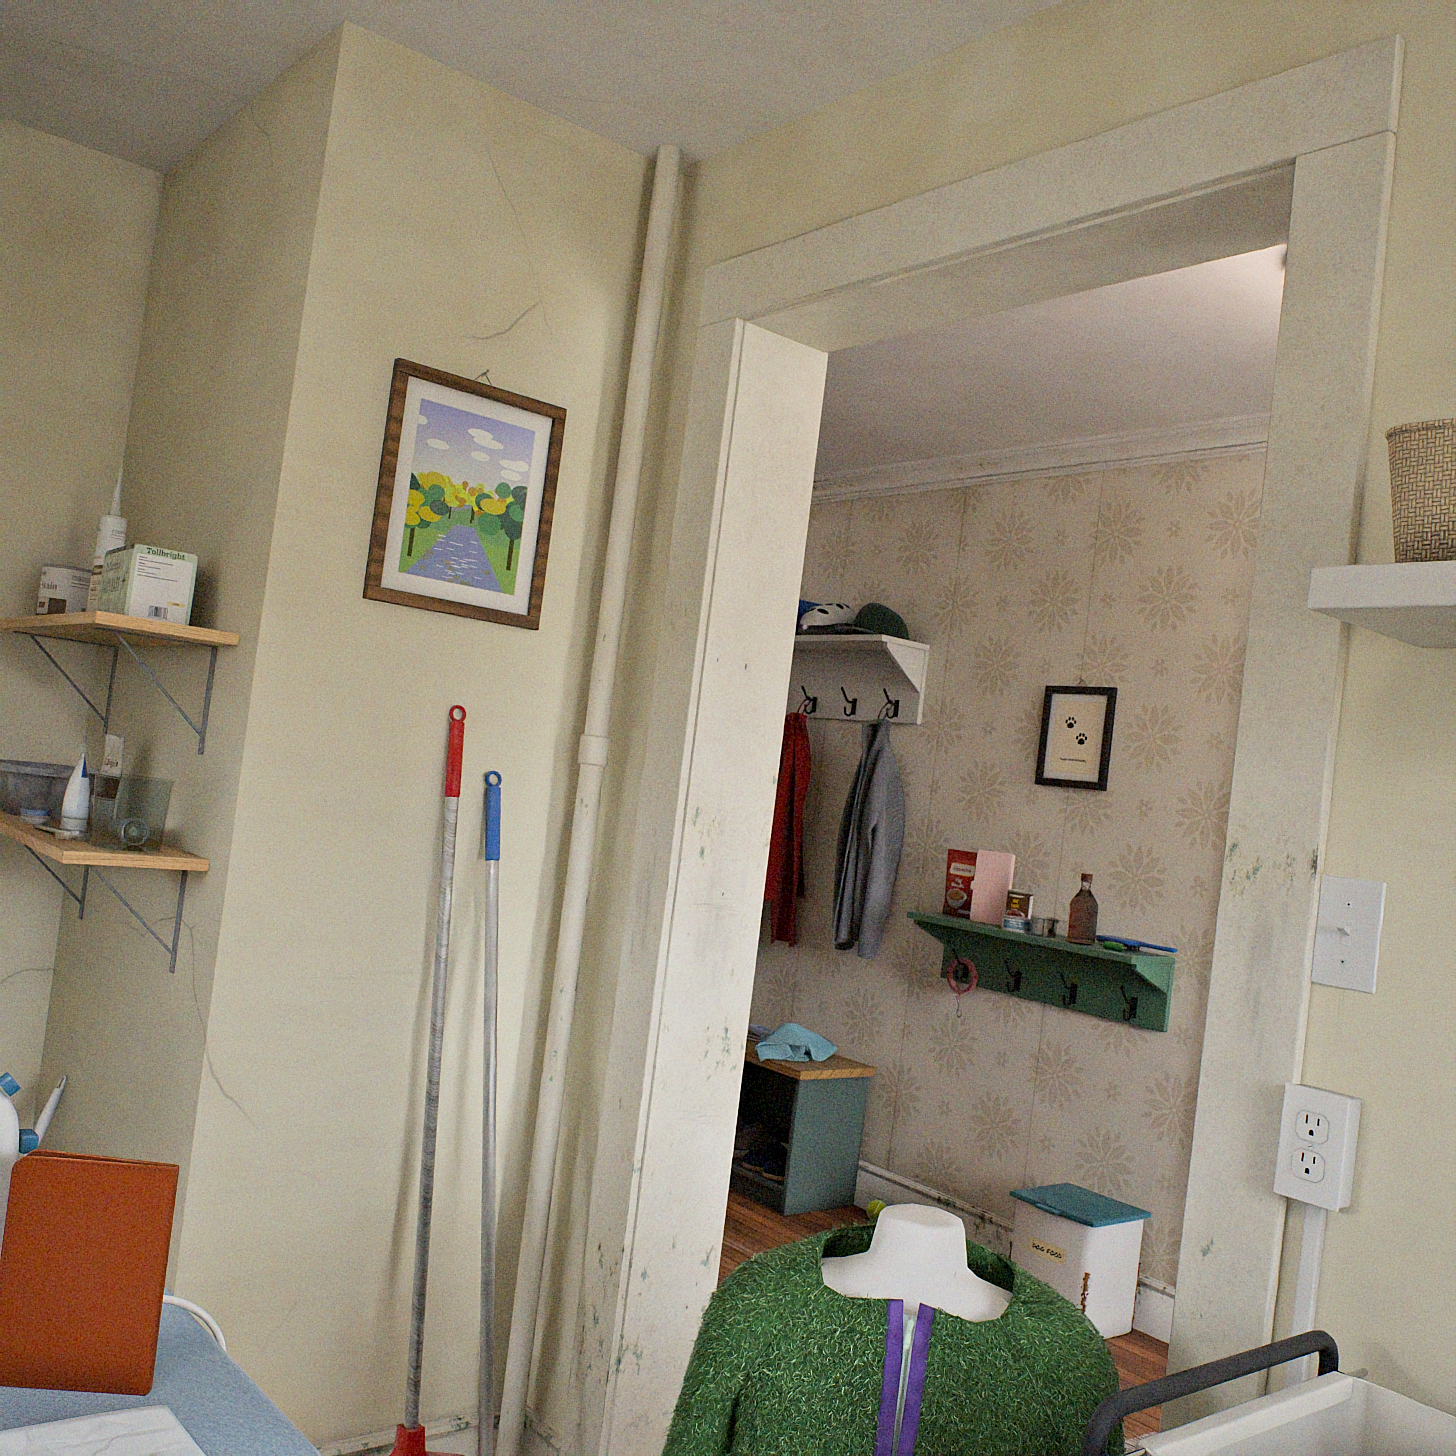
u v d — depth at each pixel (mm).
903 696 4575
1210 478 3798
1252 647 1555
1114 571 4008
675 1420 1526
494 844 2374
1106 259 1927
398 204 2258
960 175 2021
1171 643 3834
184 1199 2123
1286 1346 1294
